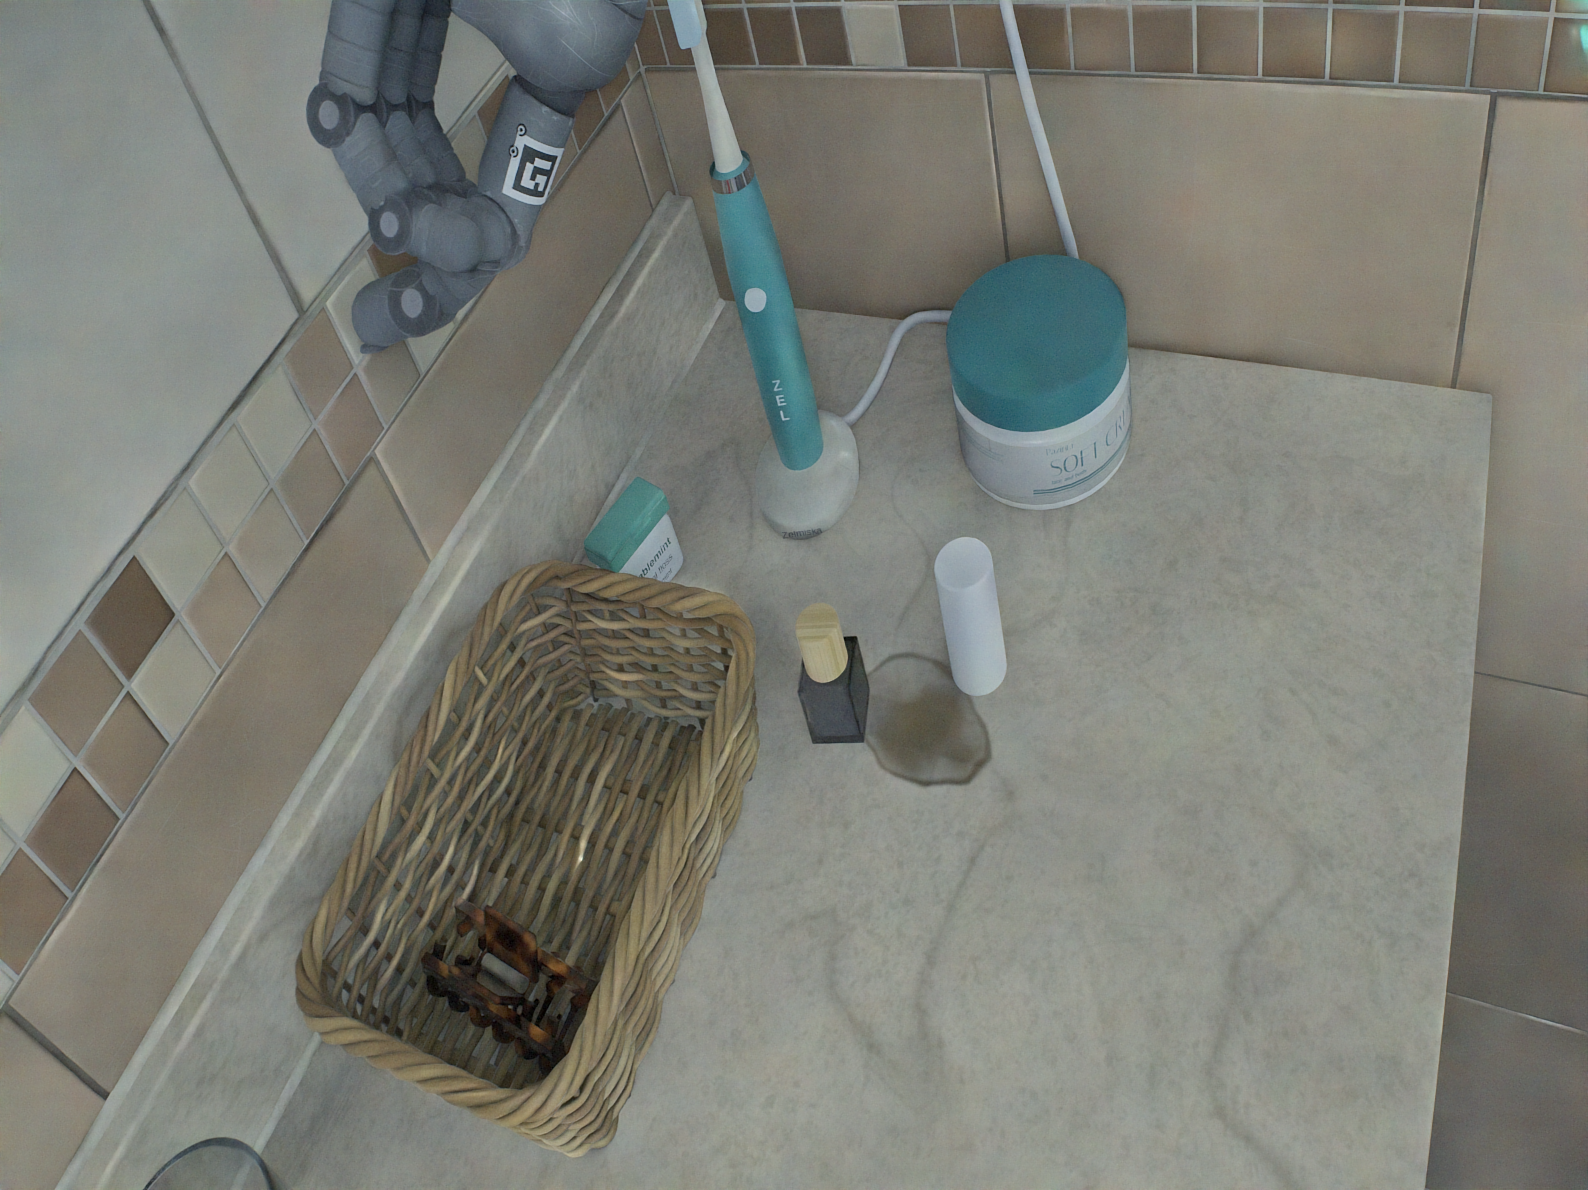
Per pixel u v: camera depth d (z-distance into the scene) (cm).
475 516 65.1
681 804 50.3
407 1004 55.5
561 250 69.7
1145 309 69.0
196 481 49.9
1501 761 77.8
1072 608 60.6
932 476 68.3
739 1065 51.2
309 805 56.2
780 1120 49.4
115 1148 47.9
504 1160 51.3
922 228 72.6
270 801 55.4
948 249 72.7
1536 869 82.5
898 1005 51.0
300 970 50.3
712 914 55.8
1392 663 54.1
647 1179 49.3
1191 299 67.2
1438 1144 111.1
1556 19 49.8
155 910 50.3
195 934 52.3
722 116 56.3
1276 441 63.3
